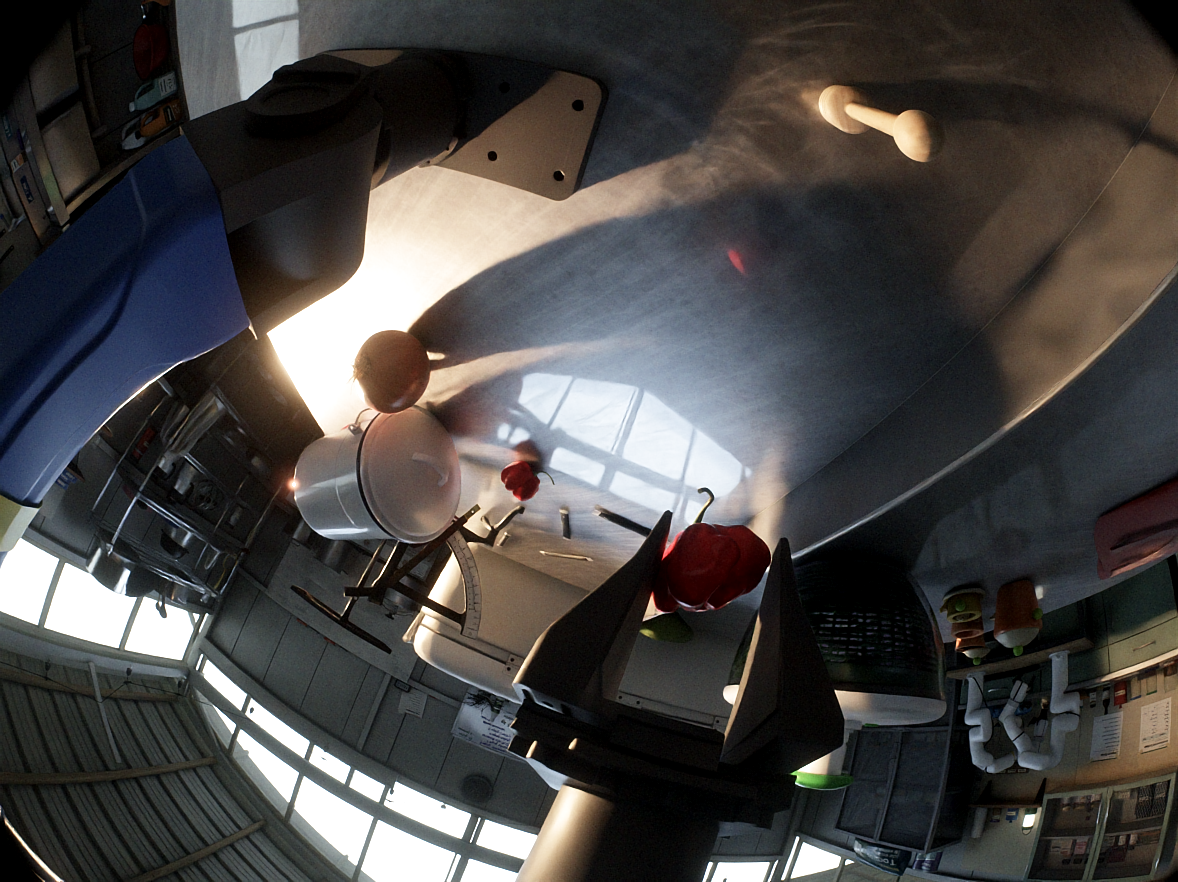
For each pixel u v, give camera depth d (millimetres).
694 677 830
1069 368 88
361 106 80
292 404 2587
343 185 86
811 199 145
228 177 51
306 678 2391
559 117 139
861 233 147
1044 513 220
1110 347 65
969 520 272
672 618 710
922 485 176
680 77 117
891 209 130
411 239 233
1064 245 84
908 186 117
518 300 258
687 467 357
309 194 77
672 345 251
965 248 124
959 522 280
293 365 448
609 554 609
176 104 474
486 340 301
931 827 1117
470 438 445
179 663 1794
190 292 64
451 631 772
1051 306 98
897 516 308
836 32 75
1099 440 141
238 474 2452
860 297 175
